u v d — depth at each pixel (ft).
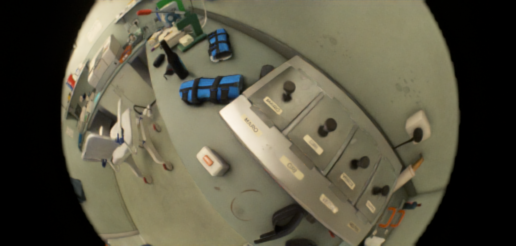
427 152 0.455
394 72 0.670
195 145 1.356
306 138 0.771
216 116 1.490
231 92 1.420
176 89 1.692
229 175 1.226
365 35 0.729
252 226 0.998
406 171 0.699
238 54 1.900
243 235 0.950
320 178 0.682
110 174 3.068
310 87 0.919
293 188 0.671
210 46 1.799
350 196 0.595
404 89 0.638
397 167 0.614
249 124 0.836
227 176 1.222
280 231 0.836
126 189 3.275
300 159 0.732
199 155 1.072
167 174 3.848
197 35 2.070
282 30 1.526
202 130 1.426
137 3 2.027
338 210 0.579
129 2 1.508
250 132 0.816
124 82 2.992
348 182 0.635
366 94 1.129
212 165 1.037
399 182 0.751
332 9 0.803
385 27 0.496
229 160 1.289
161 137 4.453
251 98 0.894
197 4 2.593
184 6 3.378
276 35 1.685
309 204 0.622
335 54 1.176
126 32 2.617
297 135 0.782
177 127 1.448
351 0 0.578
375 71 0.870
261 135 0.807
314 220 0.723
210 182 1.194
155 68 1.976
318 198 0.632
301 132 0.788
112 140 1.596
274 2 1.220
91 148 0.933
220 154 1.315
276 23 1.499
